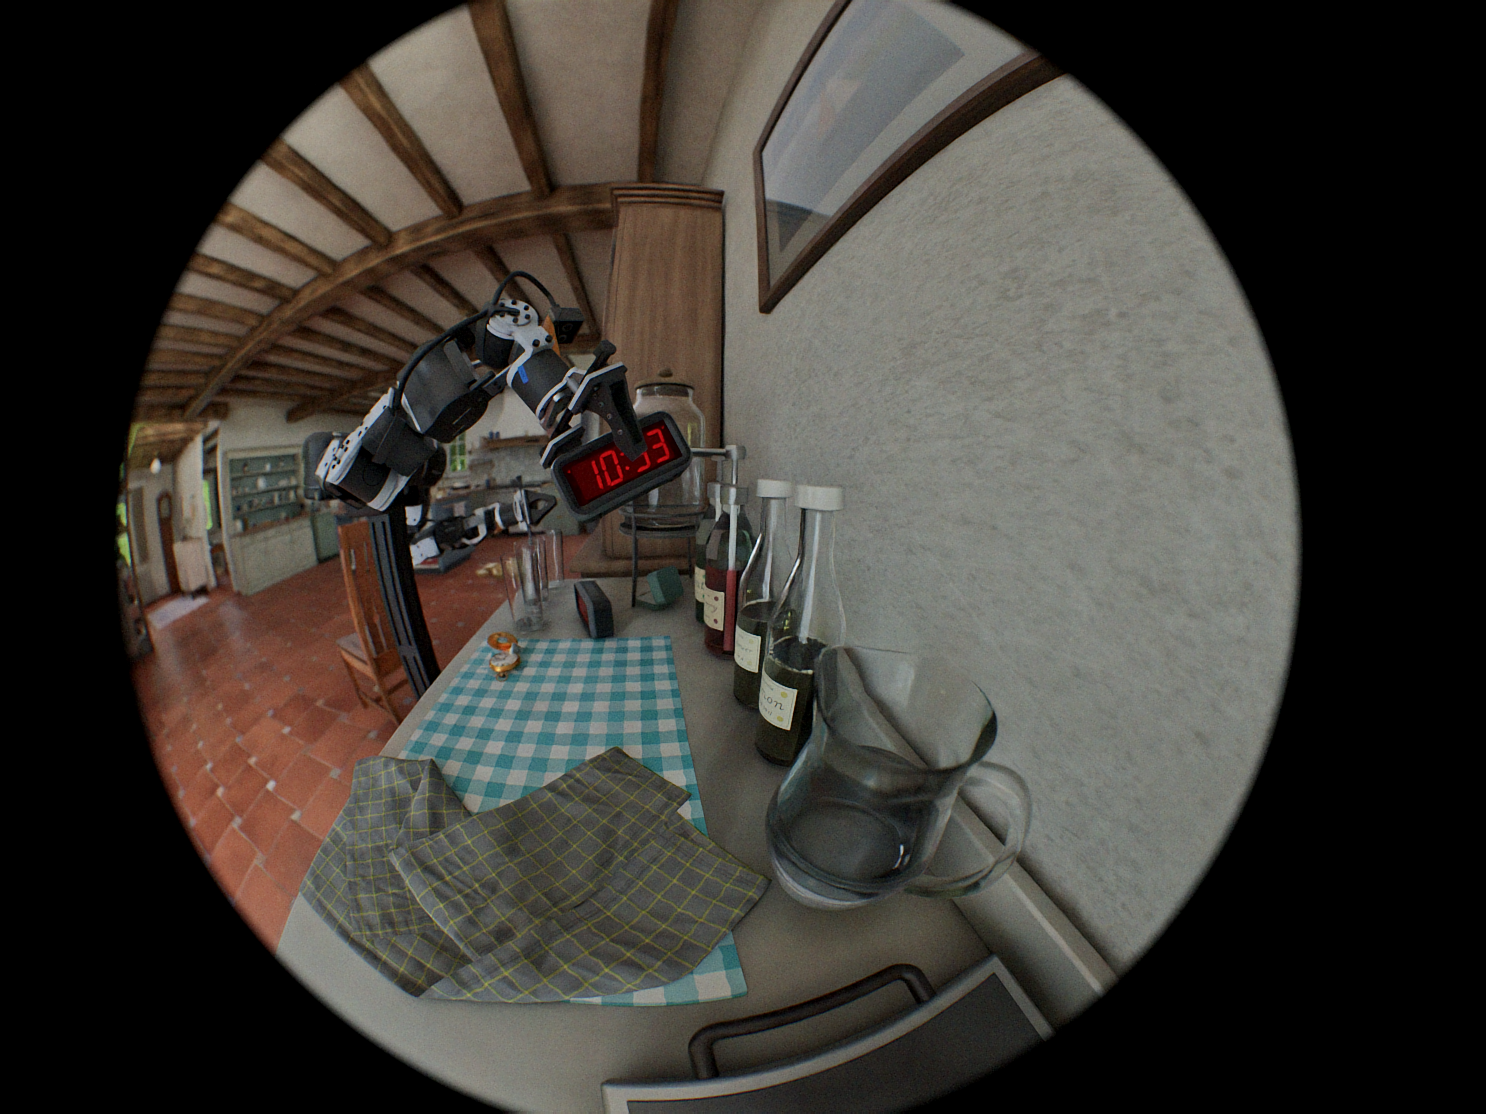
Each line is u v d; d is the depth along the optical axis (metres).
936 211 0.134
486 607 2.498
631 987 0.071
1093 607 0.094
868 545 0.310
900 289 0.209
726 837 0.197
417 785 0.178
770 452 0.565
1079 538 0.104
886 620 0.282
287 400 1.805
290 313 0.620
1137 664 0.061
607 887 0.145
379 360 2.255
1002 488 0.157
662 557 0.916
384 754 0.196
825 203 0.260
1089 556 0.098
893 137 0.117
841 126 0.164
